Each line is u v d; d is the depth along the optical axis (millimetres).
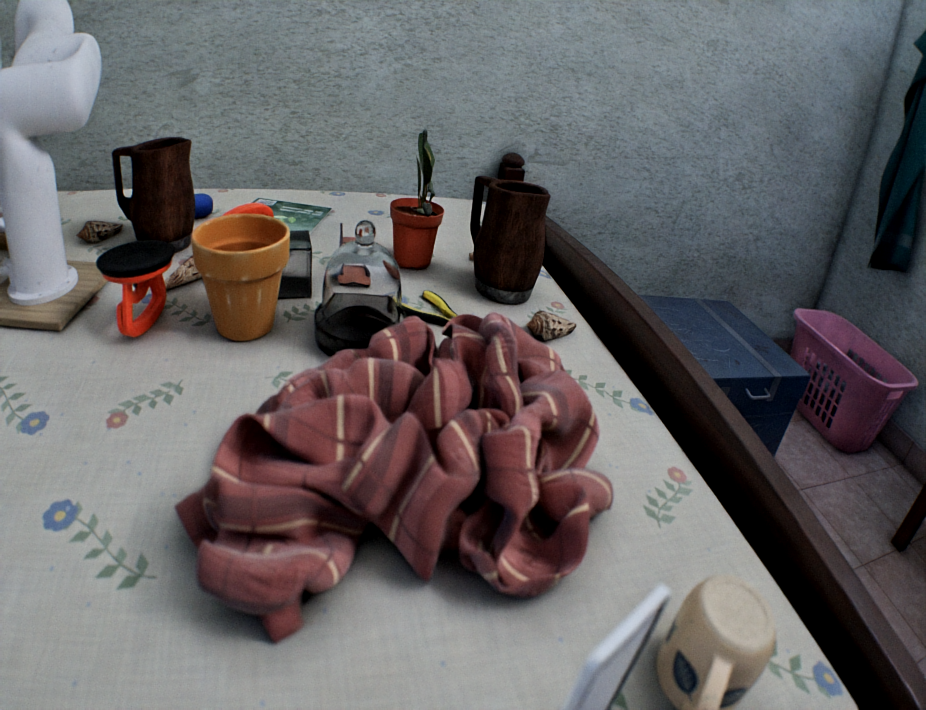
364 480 444
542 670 416
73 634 357
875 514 1481
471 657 420
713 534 575
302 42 1239
